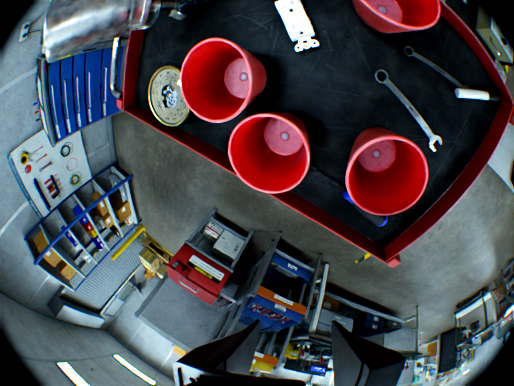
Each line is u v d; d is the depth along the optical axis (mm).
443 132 170
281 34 201
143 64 302
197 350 66
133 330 3765
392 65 164
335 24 164
